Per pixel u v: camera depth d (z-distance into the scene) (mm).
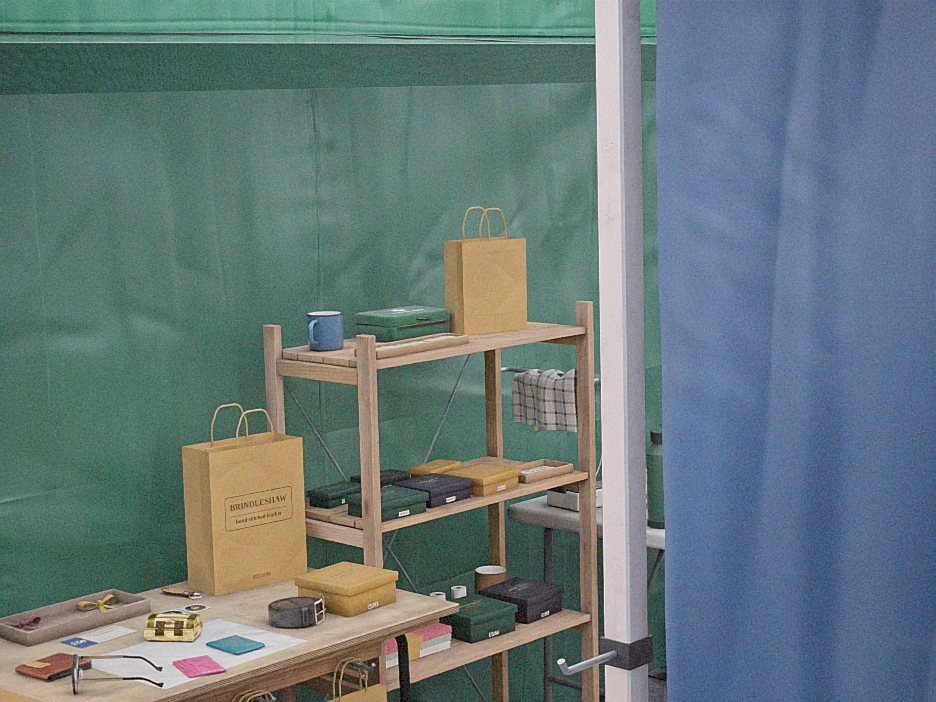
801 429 1780
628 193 1902
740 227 1799
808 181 1740
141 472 4057
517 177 4899
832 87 1709
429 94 4626
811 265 1749
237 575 3900
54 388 3865
